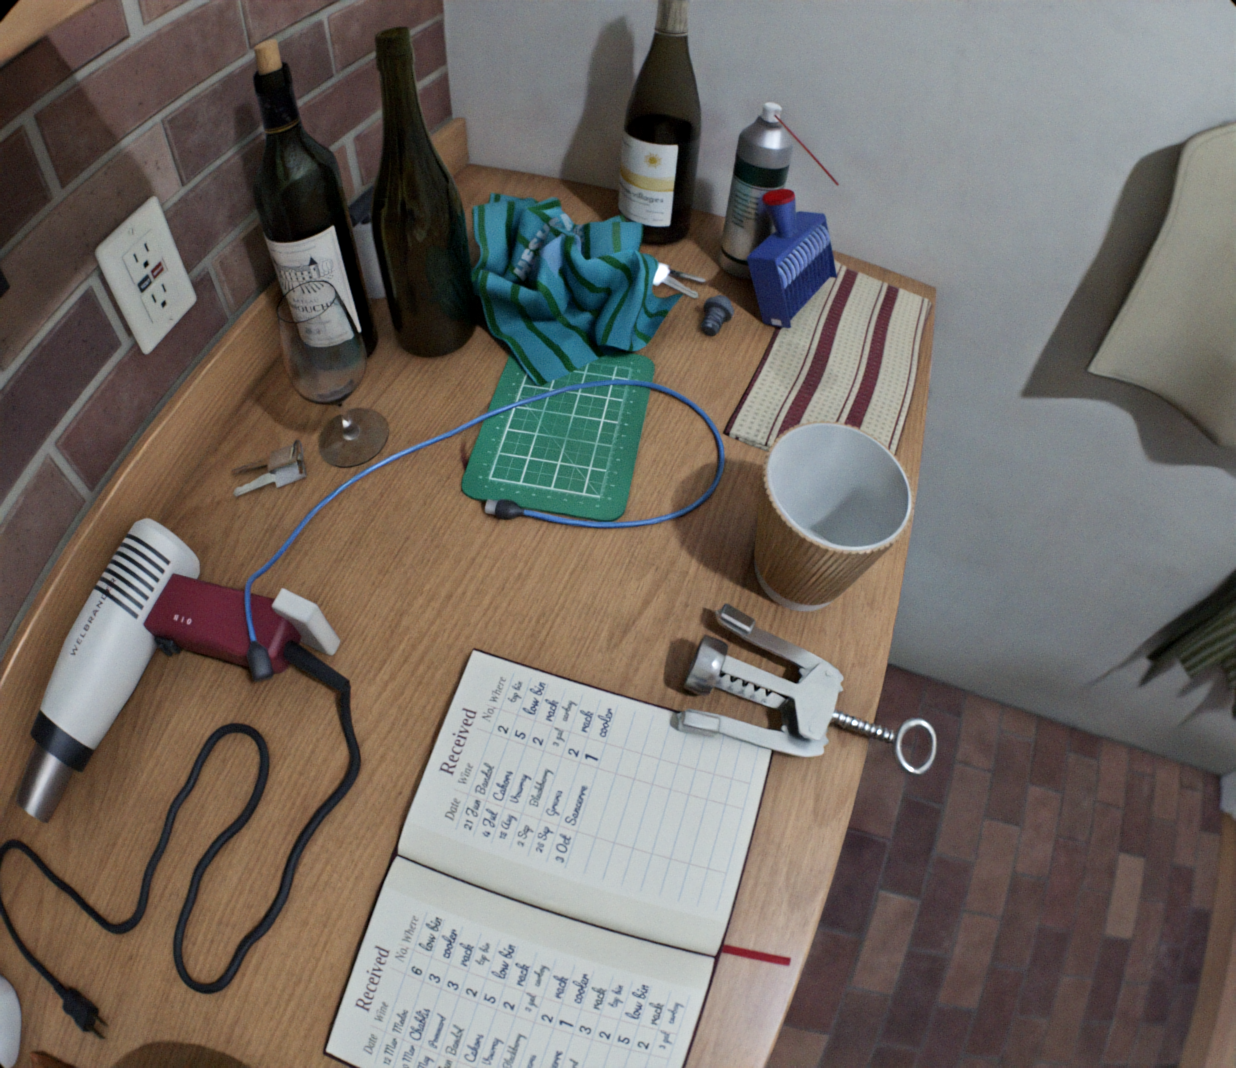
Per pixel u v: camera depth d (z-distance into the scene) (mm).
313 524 544
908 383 650
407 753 457
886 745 1383
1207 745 1244
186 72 379
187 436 543
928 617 1286
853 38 545
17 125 261
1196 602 936
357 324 595
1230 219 442
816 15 539
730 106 663
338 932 389
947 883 1229
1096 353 649
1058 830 1277
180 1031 331
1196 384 609
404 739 462
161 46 341
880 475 479
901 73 556
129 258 411
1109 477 843
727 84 641
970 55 507
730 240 687
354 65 566
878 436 612
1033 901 1197
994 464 926
